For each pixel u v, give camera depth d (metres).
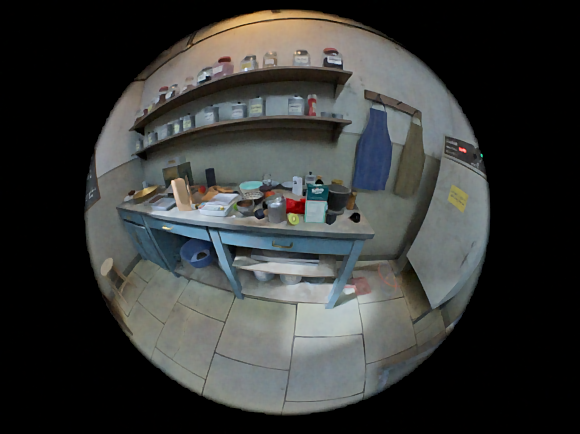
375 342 0.665
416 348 0.418
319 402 0.265
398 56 0.394
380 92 0.694
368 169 0.986
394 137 0.853
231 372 0.495
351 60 0.594
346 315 0.950
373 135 0.851
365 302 1.033
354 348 0.669
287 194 0.969
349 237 0.608
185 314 0.848
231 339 0.755
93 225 0.427
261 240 0.709
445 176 0.600
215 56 0.624
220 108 0.906
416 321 0.640
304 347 0.737
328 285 1.118
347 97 0.780
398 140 0.856
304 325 0.907
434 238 0.726
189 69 0.665
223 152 1.093
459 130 0.461
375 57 0.509
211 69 0.639
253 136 1.012
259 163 1.115
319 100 0.827
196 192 1.028
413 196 1.052
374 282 1.214
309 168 1.090
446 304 0.553
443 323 0.445
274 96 0.844
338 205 0.694
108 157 0.578
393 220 1.203
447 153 0.529
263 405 0.244
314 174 1.108
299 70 0.585
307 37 0.516
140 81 0.477
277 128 0.967
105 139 0.413
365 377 0.397
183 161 0.853
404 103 0.665
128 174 1.004
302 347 0.738
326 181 1.122
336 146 0.980
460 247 0.419
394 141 0.869
